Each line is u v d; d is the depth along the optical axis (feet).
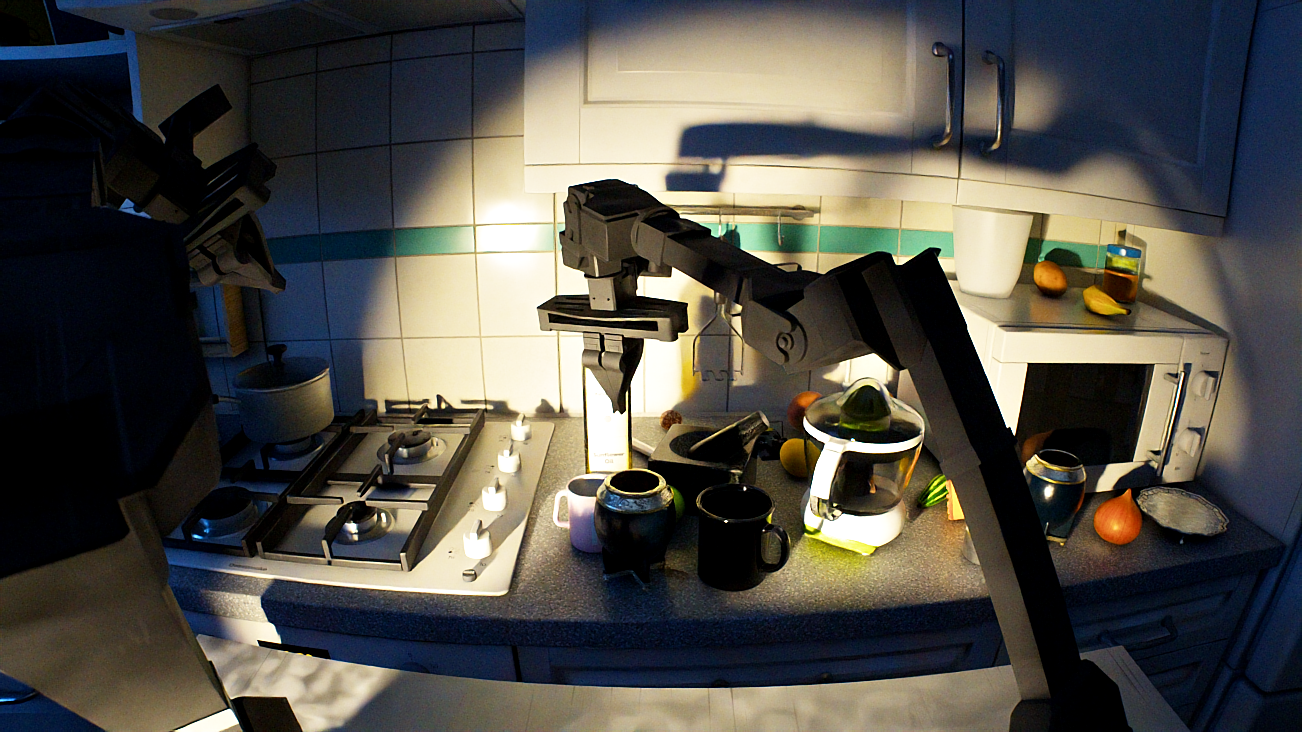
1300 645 2.447
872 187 2.783
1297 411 2.485
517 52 3.425
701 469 2.935
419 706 1.694
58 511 0.352
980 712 1.682
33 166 0.662
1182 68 2.614
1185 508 2.804
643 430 3.930
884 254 1.119
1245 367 2.823
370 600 2.312
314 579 2.363
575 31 2.498
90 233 0.491
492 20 3.348
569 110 2.604
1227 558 2.475
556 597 2.425
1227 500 2.928
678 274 3.887
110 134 0.911
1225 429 2.972
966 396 1.105
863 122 2.679
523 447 3.627
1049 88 2.648
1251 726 2.629
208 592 2.213
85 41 2.558
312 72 3.348
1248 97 2.644
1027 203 2.831
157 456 0.365
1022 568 1.039
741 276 1.456
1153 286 3.599
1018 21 2.560
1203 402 2.931
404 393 4.019
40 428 0.336
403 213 3.669
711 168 2.726
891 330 1.146
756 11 2.512
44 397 0.341
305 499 2.709
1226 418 2.967
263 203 1.252
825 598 2.438
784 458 3.358
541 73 2.546
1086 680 1.017
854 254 3.907
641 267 2.243
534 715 1.711
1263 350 2.694
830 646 2.459
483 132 3.558
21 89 2.892
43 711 2.479
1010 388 2.824
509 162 3.623
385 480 3.114
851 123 2.679
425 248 3.745
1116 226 3.940
